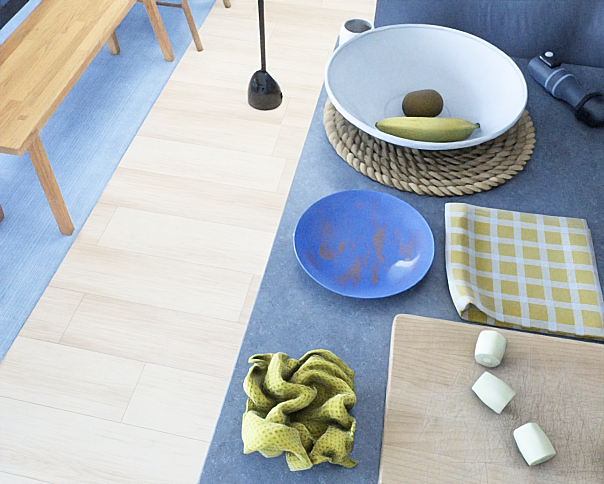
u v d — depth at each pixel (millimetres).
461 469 620
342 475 636
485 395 650
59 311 1835
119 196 2149
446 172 927
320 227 848
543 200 898
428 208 885
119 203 2128
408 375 688
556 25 1116
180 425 1608
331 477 635
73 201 2125
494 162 935
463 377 687
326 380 679
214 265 1955
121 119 2418
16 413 1625
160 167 2248
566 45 1150
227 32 2844
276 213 2104
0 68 1878
